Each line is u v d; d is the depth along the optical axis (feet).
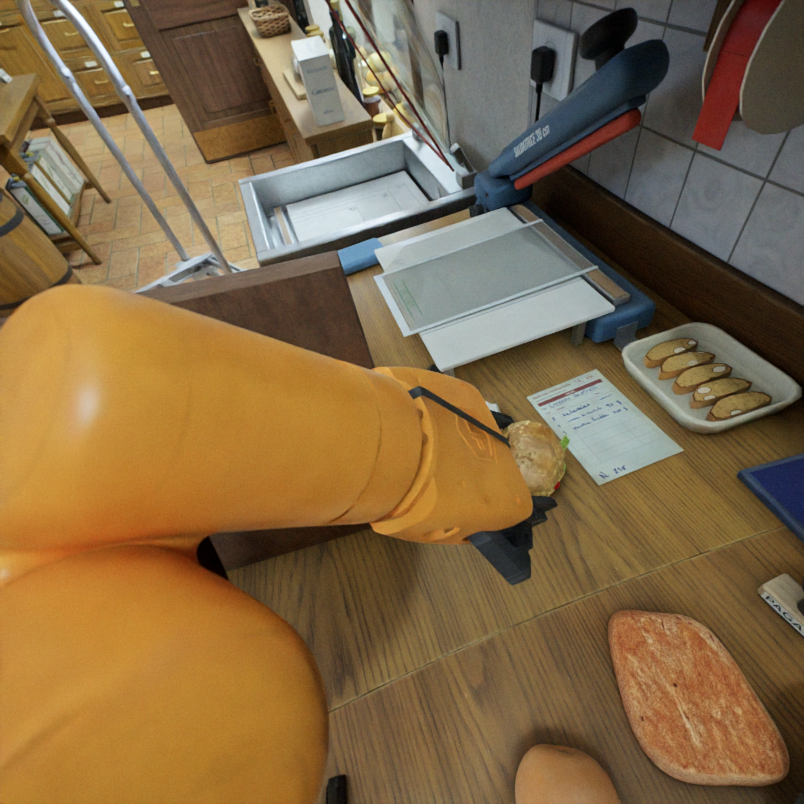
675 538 1.591
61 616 0.384
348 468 0.581
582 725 1.319
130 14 10.303
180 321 0.463
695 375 1.939
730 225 1.926
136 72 14.917
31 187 8.497
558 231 2.597
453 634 1.490
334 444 0.556
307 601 1.624
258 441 0.478
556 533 1.647
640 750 1.278
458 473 0.772
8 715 0.322
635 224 2.353
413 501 0.720
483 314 2.185
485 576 1.586
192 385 0.430
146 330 0.423
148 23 10.450
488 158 3.853
